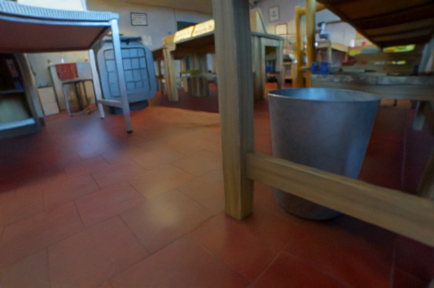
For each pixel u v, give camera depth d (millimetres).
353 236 408
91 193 670
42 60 3648
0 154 1187
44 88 2923
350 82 567
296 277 338
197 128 1391
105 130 1569
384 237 391
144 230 493
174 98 2897
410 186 553
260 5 5316
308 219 485
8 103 1832
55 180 775
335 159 395
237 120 419
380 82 504
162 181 732
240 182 469
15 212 567
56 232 480
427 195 466
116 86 2134
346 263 348
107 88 2062
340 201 321
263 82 2475
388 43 2031
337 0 679
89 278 355
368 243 383
